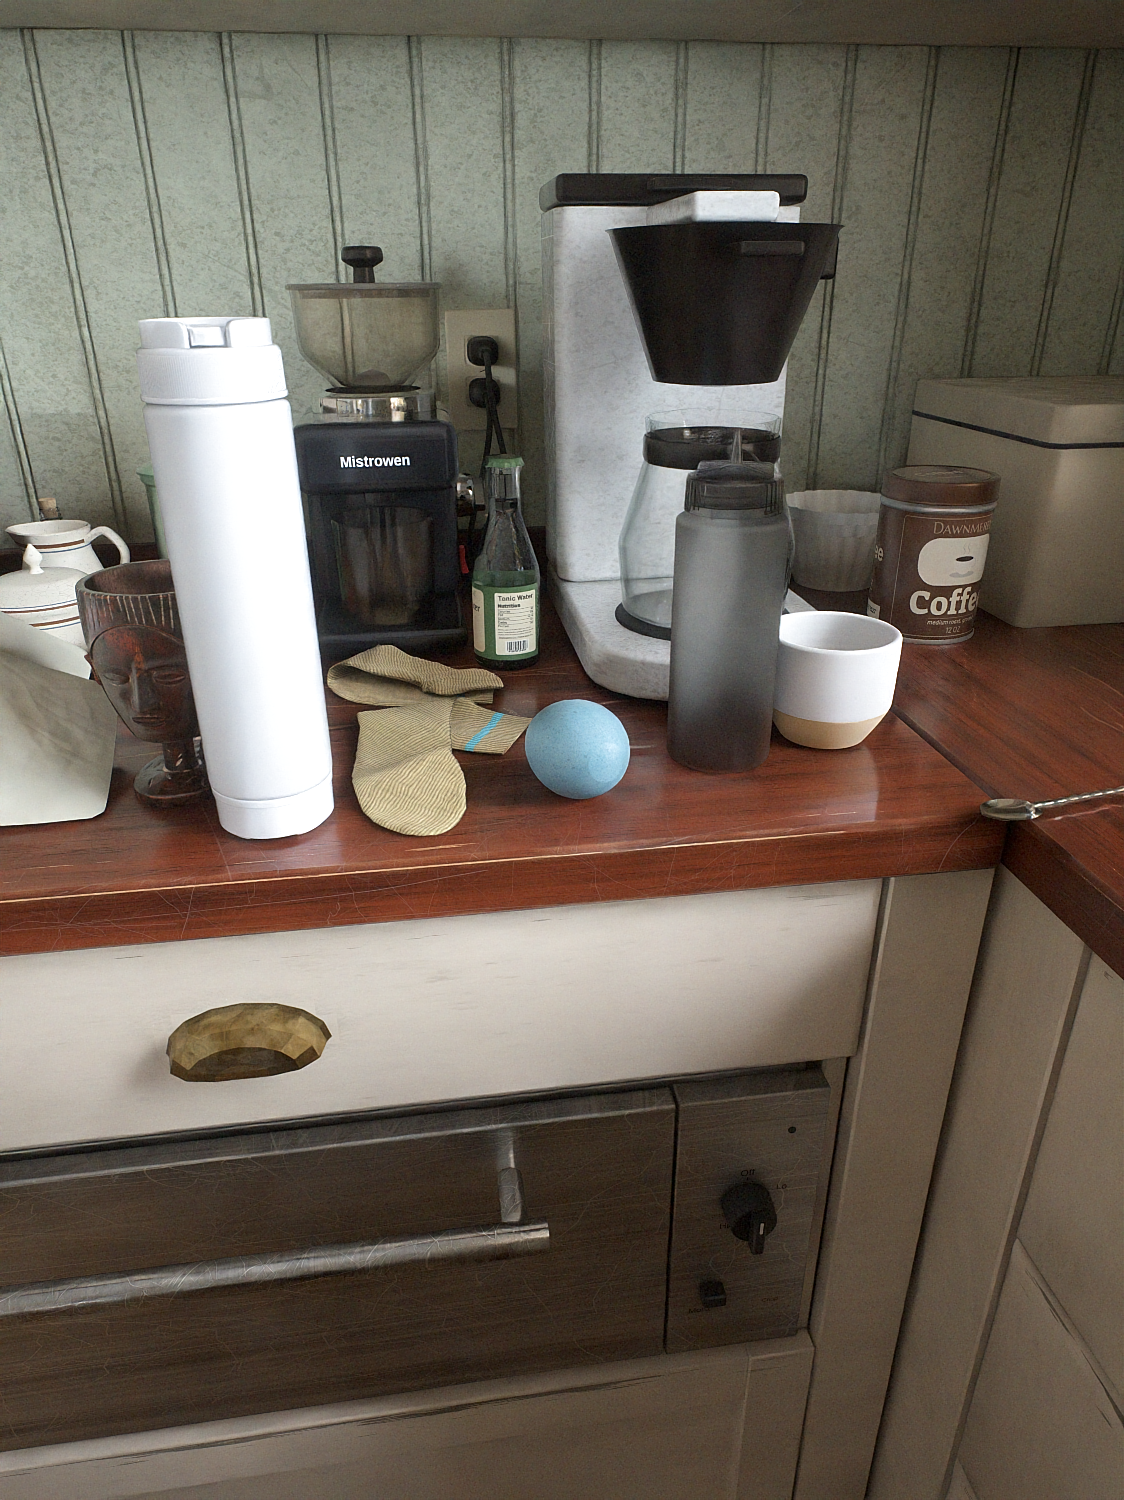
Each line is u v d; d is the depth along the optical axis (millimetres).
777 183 769
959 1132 715
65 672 665
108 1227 645
